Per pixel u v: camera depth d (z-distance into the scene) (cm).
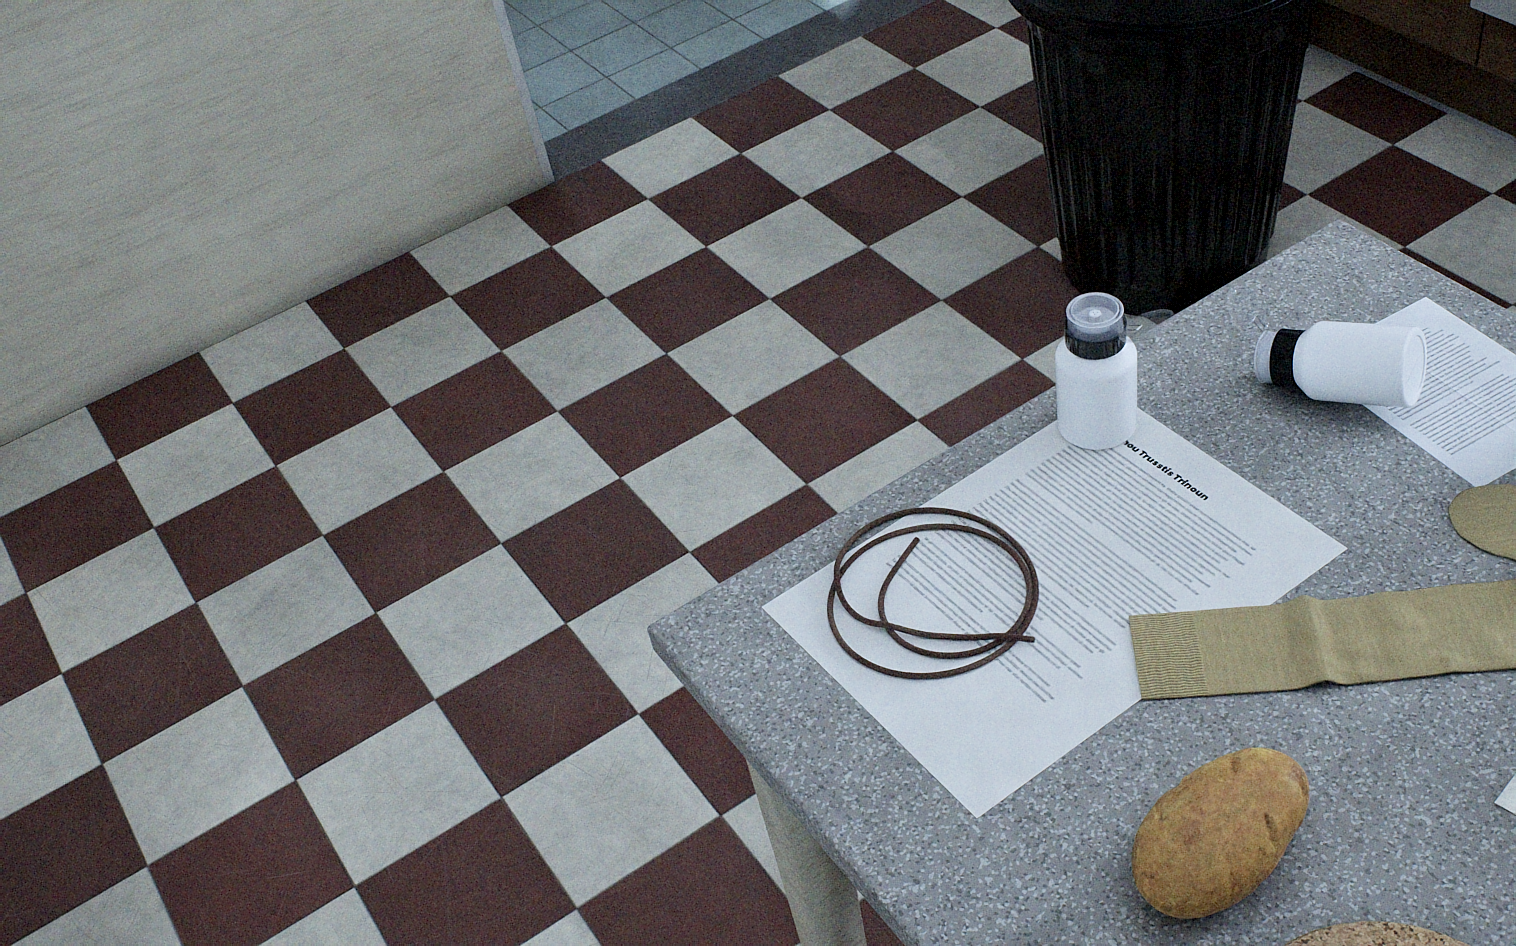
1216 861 92.3
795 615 117.1
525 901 194.8
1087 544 118.1
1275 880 97.0
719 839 197.3
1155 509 119.6
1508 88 269.6
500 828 202.9
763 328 266.7
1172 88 222.2
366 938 194.2
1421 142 277.8
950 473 125.3
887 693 111.0
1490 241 256.7
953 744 107.2
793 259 279.0
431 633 228.3
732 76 325.4
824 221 285.7
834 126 307.1
